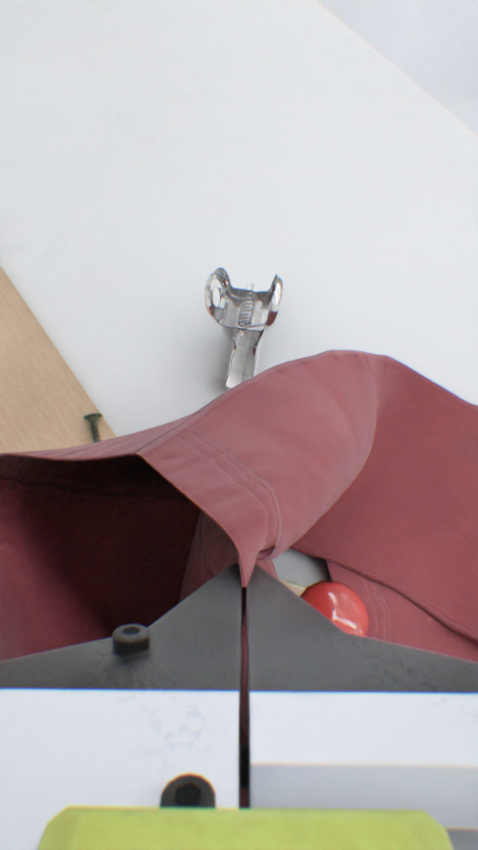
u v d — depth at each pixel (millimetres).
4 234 360
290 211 348
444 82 1513
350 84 375
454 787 66
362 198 346
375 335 316
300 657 87
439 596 263
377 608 253
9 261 353
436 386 297
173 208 356
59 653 88
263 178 357
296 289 330
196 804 58
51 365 322
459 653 258
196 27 404
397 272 328
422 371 307
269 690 79
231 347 322
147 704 74
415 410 296
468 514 277
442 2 1606
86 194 365
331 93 374
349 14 1621
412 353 311
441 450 290
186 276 339
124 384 320
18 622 246
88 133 381
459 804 67
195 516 265
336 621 212
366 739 69
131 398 317
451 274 325
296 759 66
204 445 183
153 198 359
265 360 317
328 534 280
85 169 371
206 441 186
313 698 75
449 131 357
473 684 80
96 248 351
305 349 317
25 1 428
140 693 76
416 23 1589
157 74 393
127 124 381
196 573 206
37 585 265
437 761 66
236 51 393
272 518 145
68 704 74
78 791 62
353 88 374
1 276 345
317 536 280
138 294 338
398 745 68
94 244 352
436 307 319
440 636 259
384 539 275
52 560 273
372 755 66
